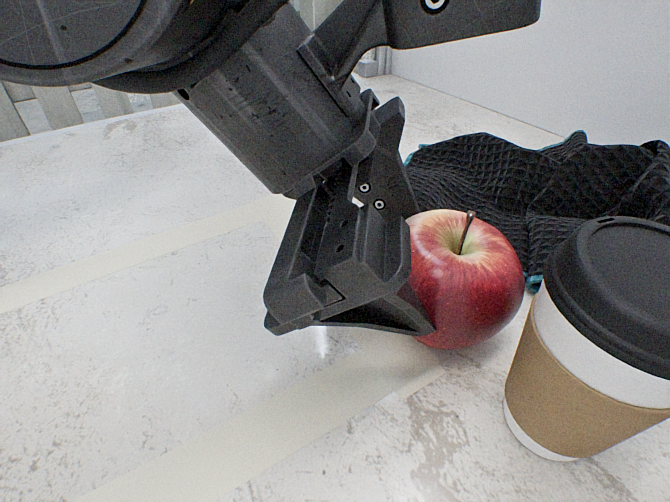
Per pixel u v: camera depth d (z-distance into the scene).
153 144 0.449
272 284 0.105
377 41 0.115
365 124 0.132
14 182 0.381
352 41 0.126
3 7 0.055
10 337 0.221
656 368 0.095
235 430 0.177
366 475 0.161
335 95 0.129
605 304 0.101
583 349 0.110
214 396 0.191
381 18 0.111
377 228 0.117
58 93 0.774
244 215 0.322
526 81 0.468
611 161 0.272
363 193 0.225
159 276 0.263
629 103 0.375
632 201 0.253
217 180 0.373
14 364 0.205
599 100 0.400
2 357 0.209
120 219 0.321
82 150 0.441
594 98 0.404
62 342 0.218
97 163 0.411
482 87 0.530
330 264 0.104
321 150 0.133
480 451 0.168
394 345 0.215
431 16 0.101
